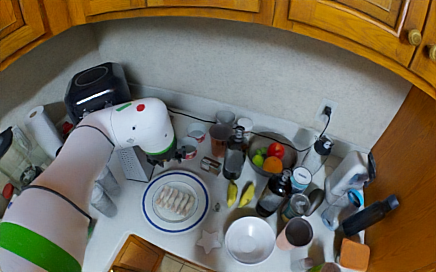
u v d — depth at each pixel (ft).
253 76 2.347
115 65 2.392
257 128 2.867
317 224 1.888
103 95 2.050
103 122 1.240
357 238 1.680
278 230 1.891
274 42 1.908
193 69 2.632
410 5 0.395
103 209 2.051
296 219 1.624
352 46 0.833
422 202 0.896
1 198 1.690
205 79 2.682
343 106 2.036
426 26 0.395
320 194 1.905
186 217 2.008
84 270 1.525
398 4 0.460
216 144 2.351
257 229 1.851
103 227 1.899
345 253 1.443
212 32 2.115
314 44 1.708
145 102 1.299
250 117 2.774
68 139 1.004
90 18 1.399
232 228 1.815
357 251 1.425
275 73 2.186
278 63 2.074
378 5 0.536
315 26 0.872
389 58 0.731
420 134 1.120
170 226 1.906
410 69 0.638
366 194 2.004
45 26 1.220
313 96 2.161
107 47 2.883
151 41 2.518
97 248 1.722
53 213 0.530
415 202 0.999
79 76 2.205
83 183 0.808
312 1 0.731
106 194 2.190
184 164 2.510
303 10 0.793
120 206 2.093
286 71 2.101
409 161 1.254
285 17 0.918
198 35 2.211
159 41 2.475
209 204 2.069
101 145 1.106
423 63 0.546
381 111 1.767
